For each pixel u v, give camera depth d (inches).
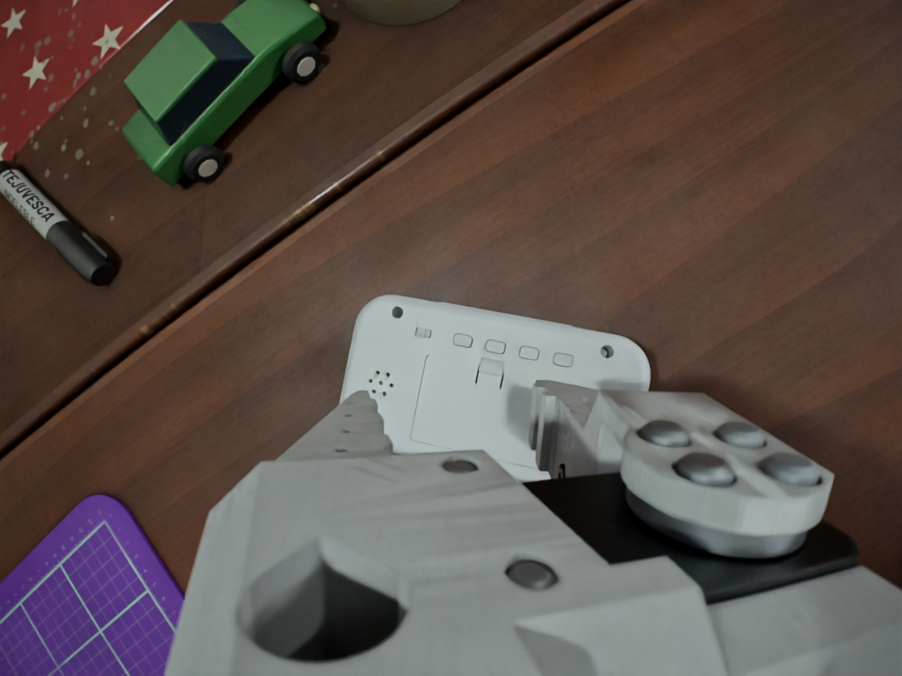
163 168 11.08
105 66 12.92
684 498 2.00
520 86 10.76
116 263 12.41
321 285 11.33
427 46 11.21
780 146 9.72
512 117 10.76
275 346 11.45
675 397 3.10
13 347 12.94
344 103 11.49
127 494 11.98
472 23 11.05
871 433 9.12
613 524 2.23
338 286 11.25
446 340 9.11
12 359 12.92
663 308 9.98
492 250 10.67
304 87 11.71
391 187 11.16
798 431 9.38
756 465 2.16
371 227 11.19
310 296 11.36
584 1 10.61
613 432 2.88
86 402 12.35
